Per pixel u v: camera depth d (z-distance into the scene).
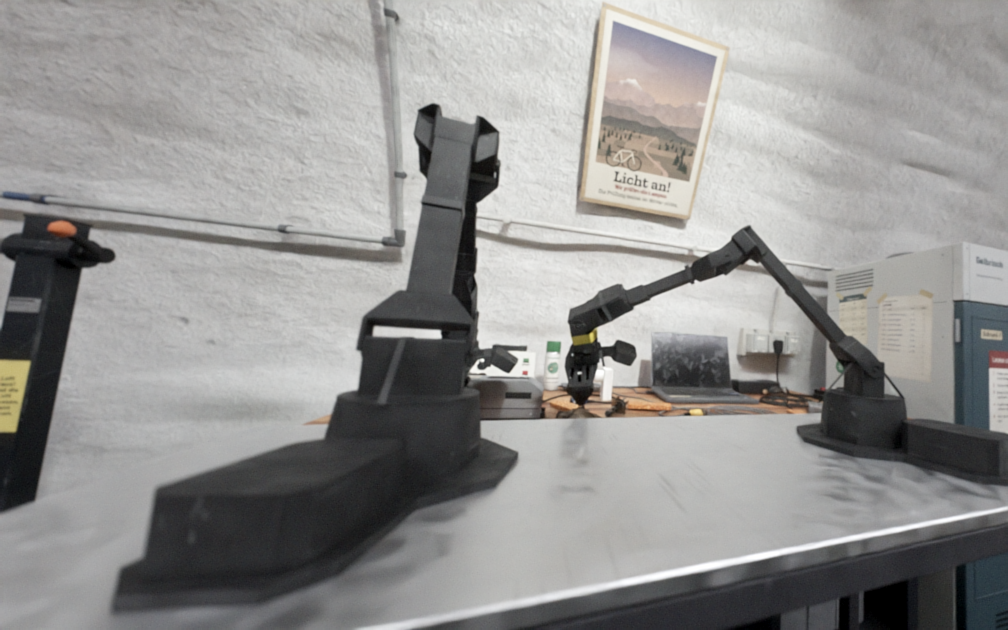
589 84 1.216
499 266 1.338
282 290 1.157
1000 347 1.170
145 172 1.008
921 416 1.218
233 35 0.960
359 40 1.029
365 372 0.361
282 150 1.073
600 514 0.316
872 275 1.452
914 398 1.246
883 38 1.356
